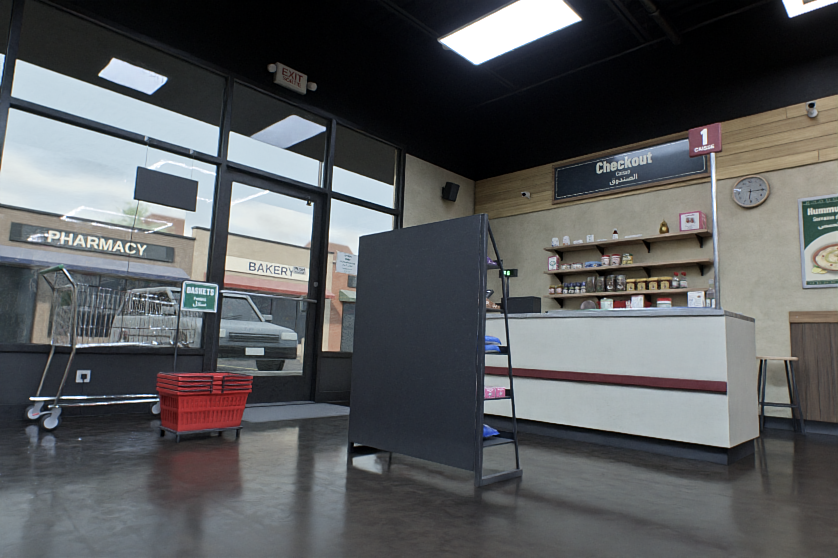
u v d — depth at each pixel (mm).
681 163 5377
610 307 3731
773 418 4611
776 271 4727
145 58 4833
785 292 4661
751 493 2316
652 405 3189
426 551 1514
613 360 3388
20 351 3544
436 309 2522
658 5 4446
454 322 2434
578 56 6404
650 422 3185
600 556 1527
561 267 6227
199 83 5266
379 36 6144
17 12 3642
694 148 3228
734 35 5203
